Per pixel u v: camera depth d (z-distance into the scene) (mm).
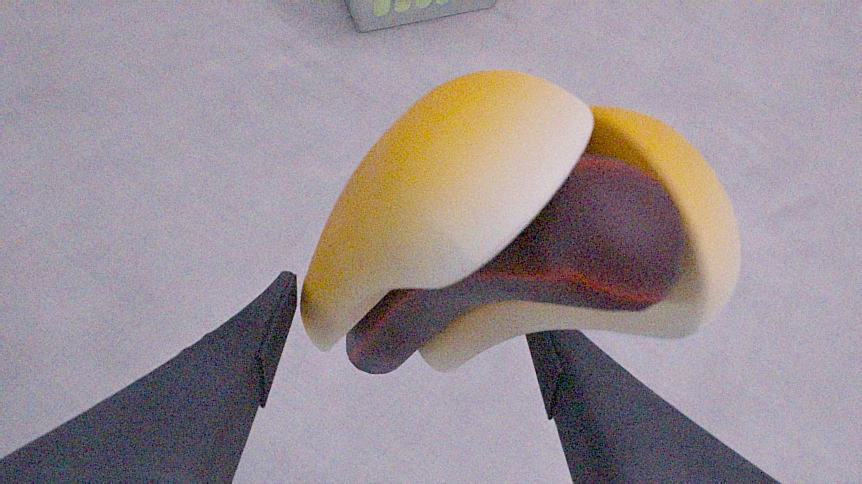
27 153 429
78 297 386
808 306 444
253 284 403
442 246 72
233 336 134
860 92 554
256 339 134
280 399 371
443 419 377
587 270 70
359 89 490
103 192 422
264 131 460
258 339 135
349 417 371
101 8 497
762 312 438
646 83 529
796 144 516
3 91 450
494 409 383
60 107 449
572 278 71
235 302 396
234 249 413
